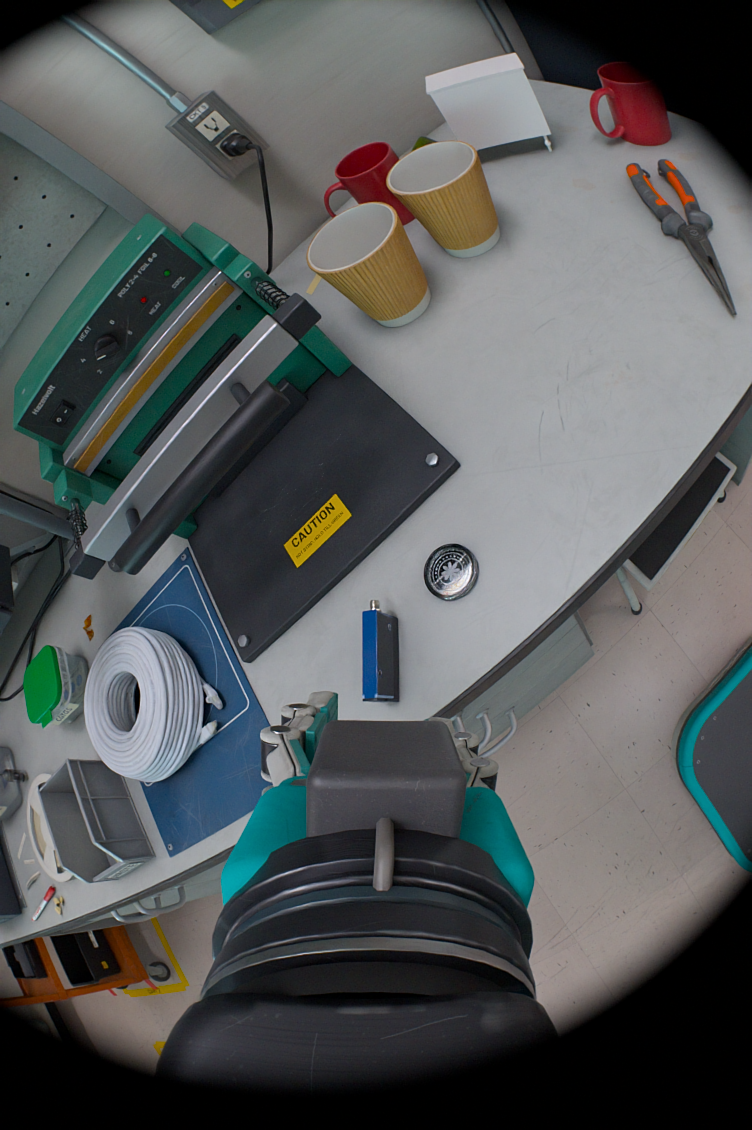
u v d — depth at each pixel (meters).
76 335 0.372
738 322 0.281
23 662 0.775
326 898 0.069
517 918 0.070
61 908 0.543
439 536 0.407
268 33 0.406
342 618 0.437
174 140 0.484
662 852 0.750
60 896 0.552
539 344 0.399
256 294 0.356
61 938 1.401
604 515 0.329
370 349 0.516
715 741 0.615
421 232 0.529
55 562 0.791
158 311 0.394
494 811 0.102
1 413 0.634
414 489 0.420
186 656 0.504
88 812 0.459
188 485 0.314
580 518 0.340
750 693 0.599
